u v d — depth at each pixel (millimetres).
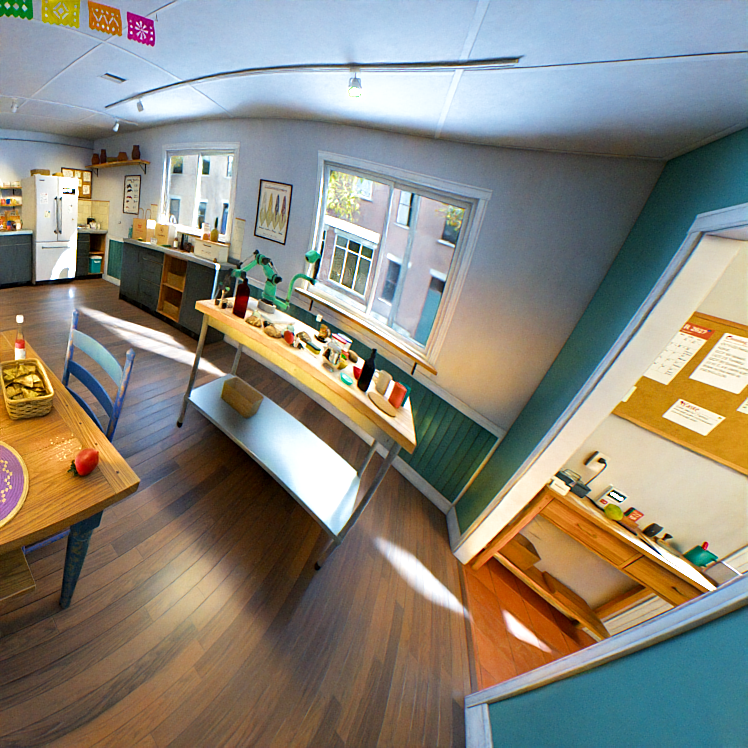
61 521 605
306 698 438
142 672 800
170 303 3812
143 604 1028
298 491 1050
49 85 2620
